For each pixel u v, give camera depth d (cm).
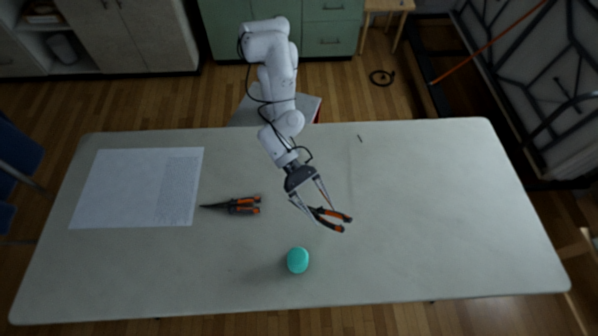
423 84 255.0
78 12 200.8
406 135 132.4
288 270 101.9
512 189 118.5
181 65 241.1
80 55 253.4
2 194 116.1
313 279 100.4
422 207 114.3
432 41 285.6
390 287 99.1
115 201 115.1
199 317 161.1
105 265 102.5
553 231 187.1
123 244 106.3
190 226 109.9
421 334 157.3
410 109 240.1
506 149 219.9
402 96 247.6
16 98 244.7
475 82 256.6
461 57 273.6
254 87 166.6
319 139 131.1
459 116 236.4
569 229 187.9
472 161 125.4
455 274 101.4
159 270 101.7
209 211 113.1
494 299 166.4
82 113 236.5
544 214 193.1
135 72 244.4
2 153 111.8
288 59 93.0
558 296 137.8
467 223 111.0
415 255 104.7
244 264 102.9
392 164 124.4
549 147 180.0
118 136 131.5
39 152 125.8
